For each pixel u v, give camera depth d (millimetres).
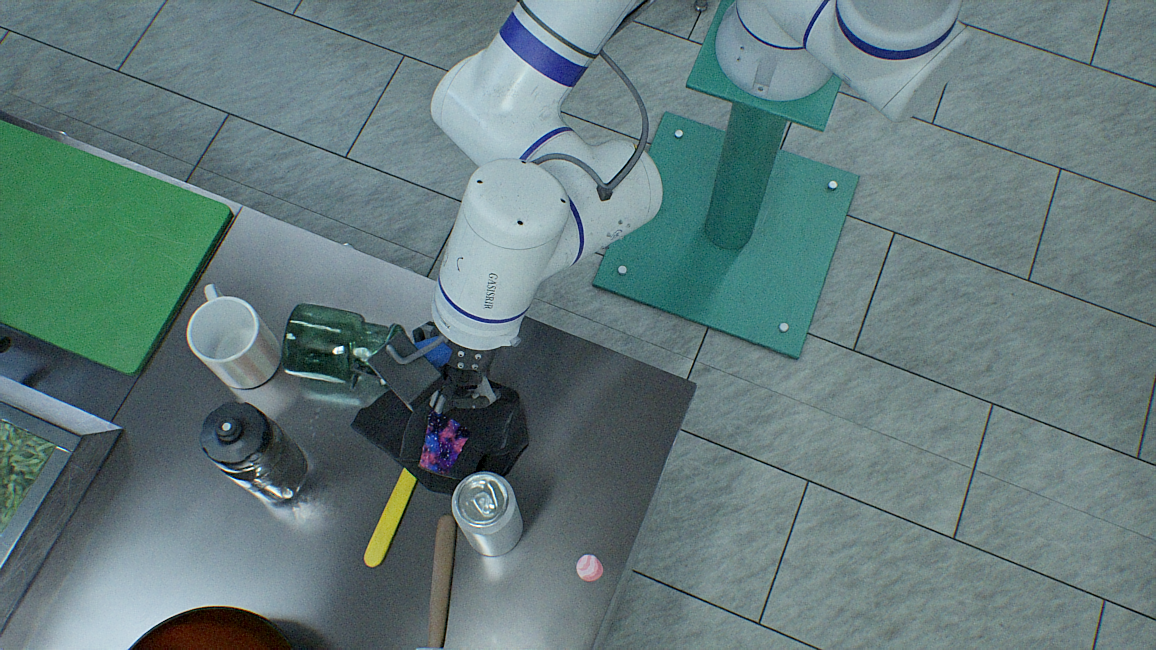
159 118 2454
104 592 1217
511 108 1112
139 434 1287
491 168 1000
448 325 1091
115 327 1326
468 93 1125
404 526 1246
